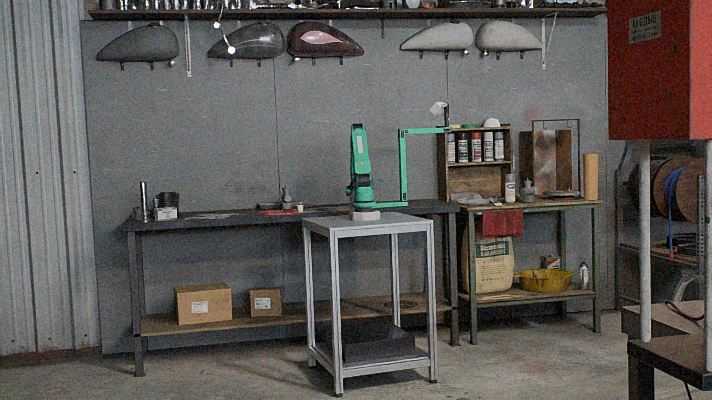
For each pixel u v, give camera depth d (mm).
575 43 5718
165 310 5250
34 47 5015
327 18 5330
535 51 5659
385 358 4344
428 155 5550
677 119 1321
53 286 5148
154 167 5167
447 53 5518
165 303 5247
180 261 5247
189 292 4850
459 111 5573
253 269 5352
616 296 5894
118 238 5153
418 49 5417
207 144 5226
